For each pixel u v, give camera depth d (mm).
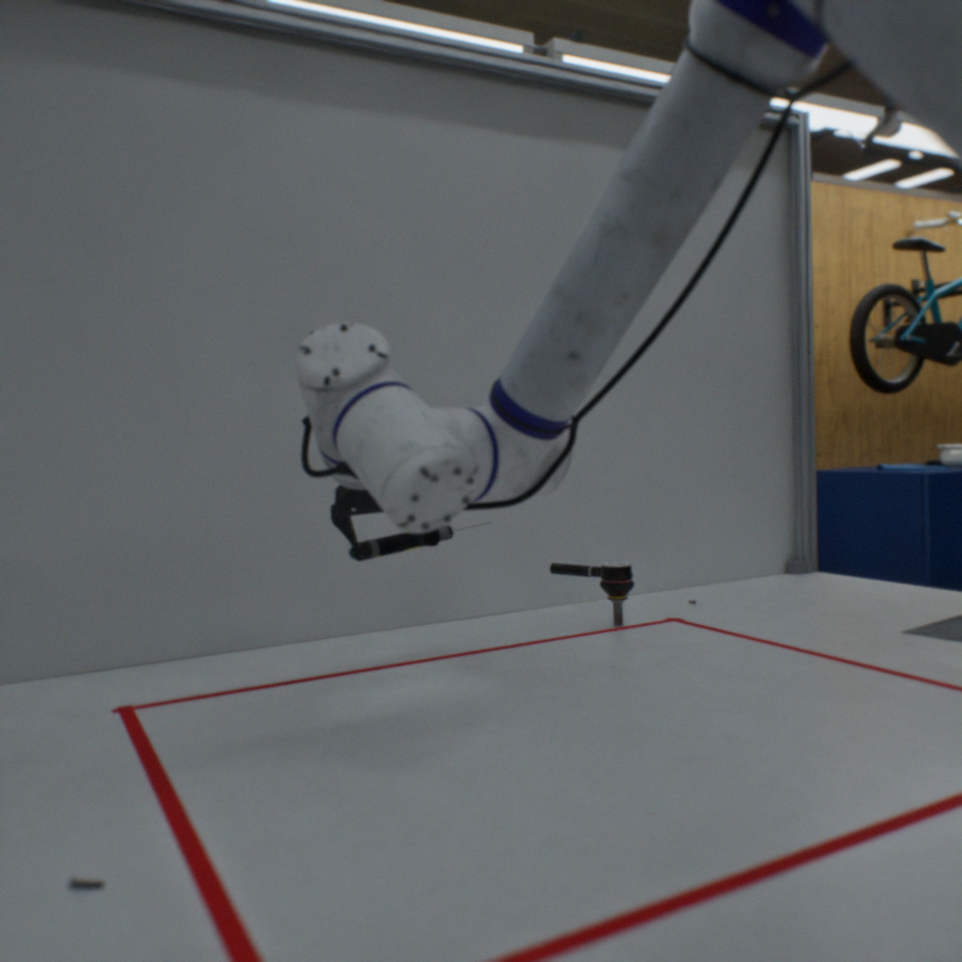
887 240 3231
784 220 1793
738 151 743
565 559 1559
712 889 568
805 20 659
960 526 2755
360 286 1367
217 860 633
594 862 610
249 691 1073
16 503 1150
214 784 778
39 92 1152
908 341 2829
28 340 1152
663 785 740
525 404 881
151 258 1222
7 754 876
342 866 618
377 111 1373
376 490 838
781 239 1790
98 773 815
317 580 1345
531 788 744
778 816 673
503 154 1481
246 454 1290
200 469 1259
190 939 532
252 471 1294
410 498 816
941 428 3398
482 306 1469
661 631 1321
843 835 637
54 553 1173
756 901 552
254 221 1287
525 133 1500
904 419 3298
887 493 2803
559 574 1554
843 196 3120
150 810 726
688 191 749
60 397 1172
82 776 809
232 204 1272
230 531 1281
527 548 1521
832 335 3111
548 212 1526
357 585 1376
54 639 1175
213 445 1267
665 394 1657
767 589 1640
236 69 1270
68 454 1178
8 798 763
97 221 1188
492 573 1490
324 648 1288
